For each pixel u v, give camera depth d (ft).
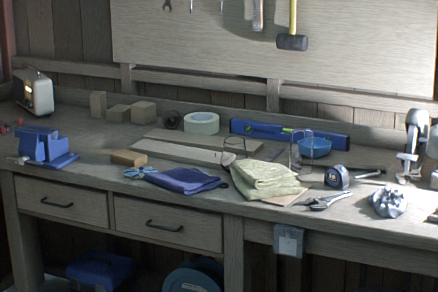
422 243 6.435
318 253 7.031
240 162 7.545
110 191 7.897
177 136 8.743
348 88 8.650
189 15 9.022
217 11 8.844
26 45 10.520
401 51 8.038
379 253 6.752
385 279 9.224
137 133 9.065
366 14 8.076
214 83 9.233
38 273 11.372
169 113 9.116
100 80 10.144
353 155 8.274
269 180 7.353
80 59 10.183
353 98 8.511
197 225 7.519
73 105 10.199
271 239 7.208
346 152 8.365
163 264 10.692
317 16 8.329
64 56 10.287
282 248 7.029
